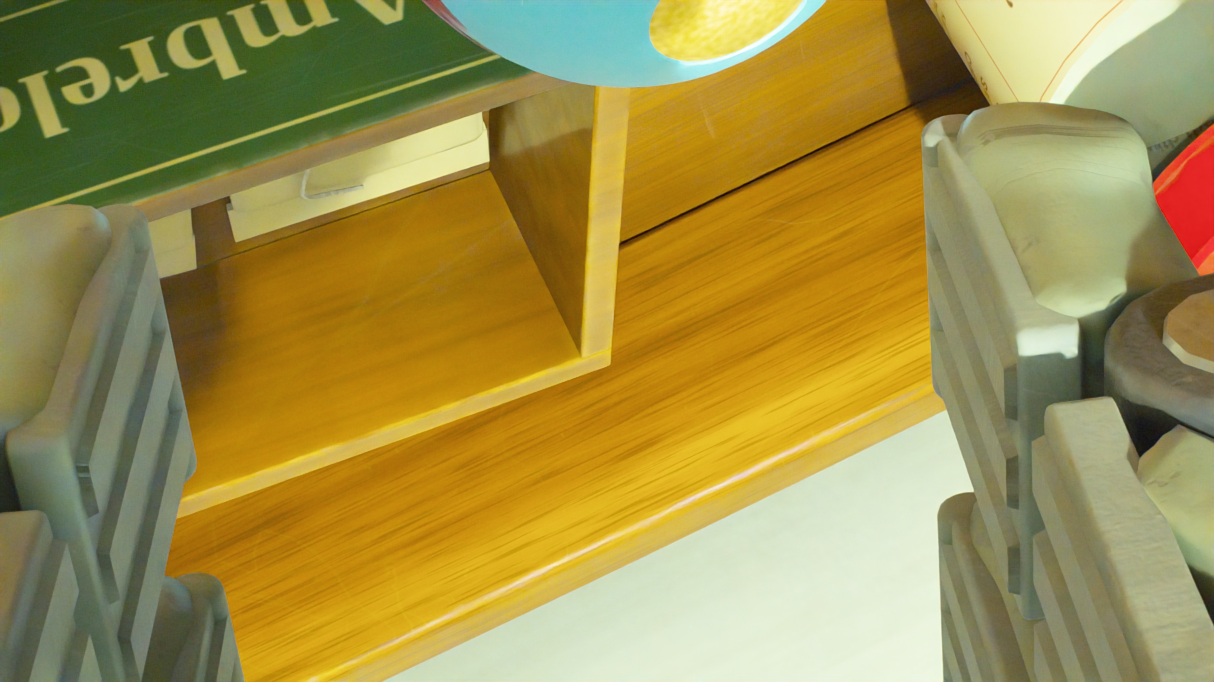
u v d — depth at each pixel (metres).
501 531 0.505
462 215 0.471
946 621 0.174
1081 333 0.136
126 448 0.149
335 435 0.446
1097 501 0.122
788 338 0.514
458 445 0.515
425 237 0.468
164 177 0.365
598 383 0.516
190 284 0.460
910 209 0.522
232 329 0.456
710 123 0.509
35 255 0.151
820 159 0.531
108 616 0.141
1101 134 0.154
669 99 0.495
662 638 0.528
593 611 0.533
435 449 0.515
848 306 0.515
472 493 0.510
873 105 0.529
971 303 0.146
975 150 0.153
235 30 0.380
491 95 0.379
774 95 0.510
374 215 0.470
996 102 0.440
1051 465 0.128
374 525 0.510
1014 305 0.139
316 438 0.445
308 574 0.507
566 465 0.509
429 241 0.468
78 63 0.375
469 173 0.476
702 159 0.518
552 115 0.419
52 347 0.143
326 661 0.498
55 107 0.371
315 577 0.507
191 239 0.446
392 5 0.384
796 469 0.509
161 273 0.452
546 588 0.505
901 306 0.513
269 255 0.464
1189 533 0.119
